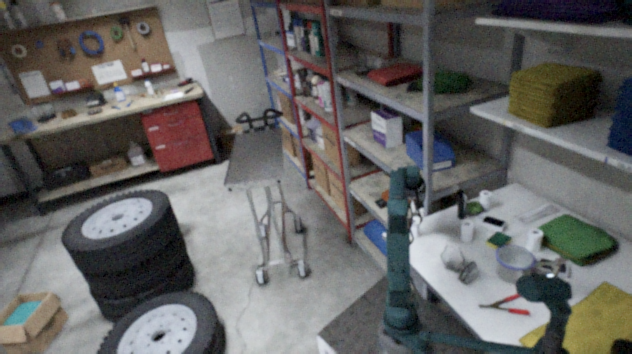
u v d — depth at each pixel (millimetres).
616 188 1326
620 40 1176
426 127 1495
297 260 2519
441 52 1969
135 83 4342
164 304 2305
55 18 3753
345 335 1268
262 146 2475
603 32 937
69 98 4161
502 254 1299
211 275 2785
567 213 1511
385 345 1178
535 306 1159
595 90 1207
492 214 1572
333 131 2677
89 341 2406
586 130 1164
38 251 3397
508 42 1563
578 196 1474
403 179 1142
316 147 3187
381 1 1682
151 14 4100
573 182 1476
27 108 4055
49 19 3812
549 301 736
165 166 4218
